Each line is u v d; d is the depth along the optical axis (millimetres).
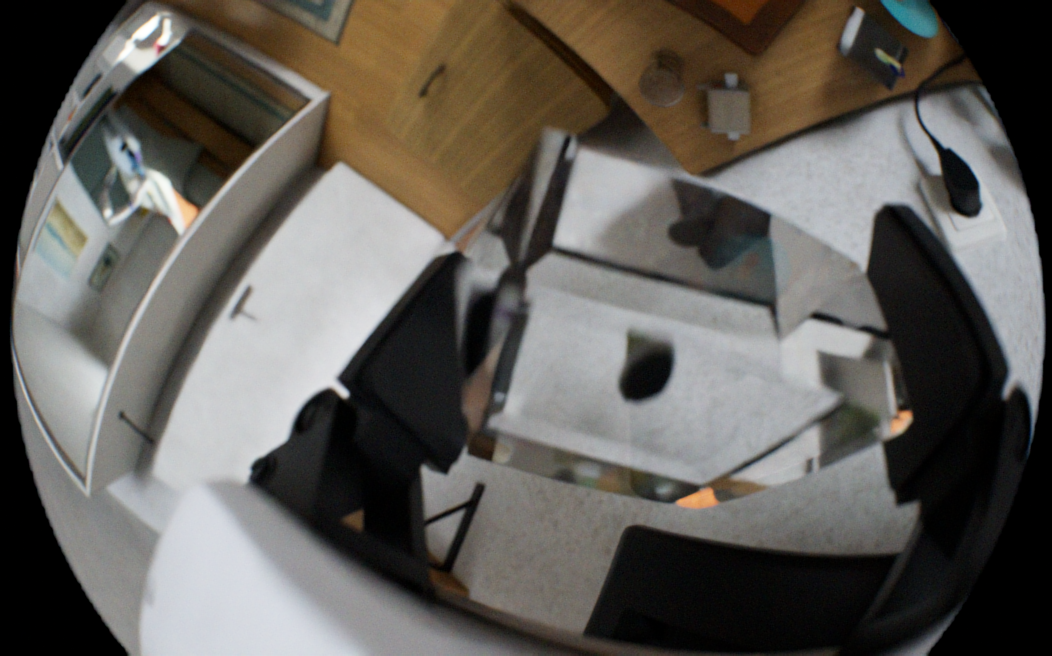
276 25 961
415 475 63
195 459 1109
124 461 804
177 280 979
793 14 169
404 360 61
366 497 60
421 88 583
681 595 64
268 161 1245
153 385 1048
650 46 279
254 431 1335
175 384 1240
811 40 184
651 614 66
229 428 1259
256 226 1585
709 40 245
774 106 272
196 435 1141
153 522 938
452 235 2122
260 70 1109
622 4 247
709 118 324
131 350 760
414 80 602
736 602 53
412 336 63
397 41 1037
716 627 52
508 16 437
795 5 153
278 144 1228
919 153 149
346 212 1786
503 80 558
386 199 1941
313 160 1805
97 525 451
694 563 67
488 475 431
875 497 117
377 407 57
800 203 265
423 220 2081
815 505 148
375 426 56
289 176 1612
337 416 52
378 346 58
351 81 1257
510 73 541
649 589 71
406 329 61
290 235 1582
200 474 1108
